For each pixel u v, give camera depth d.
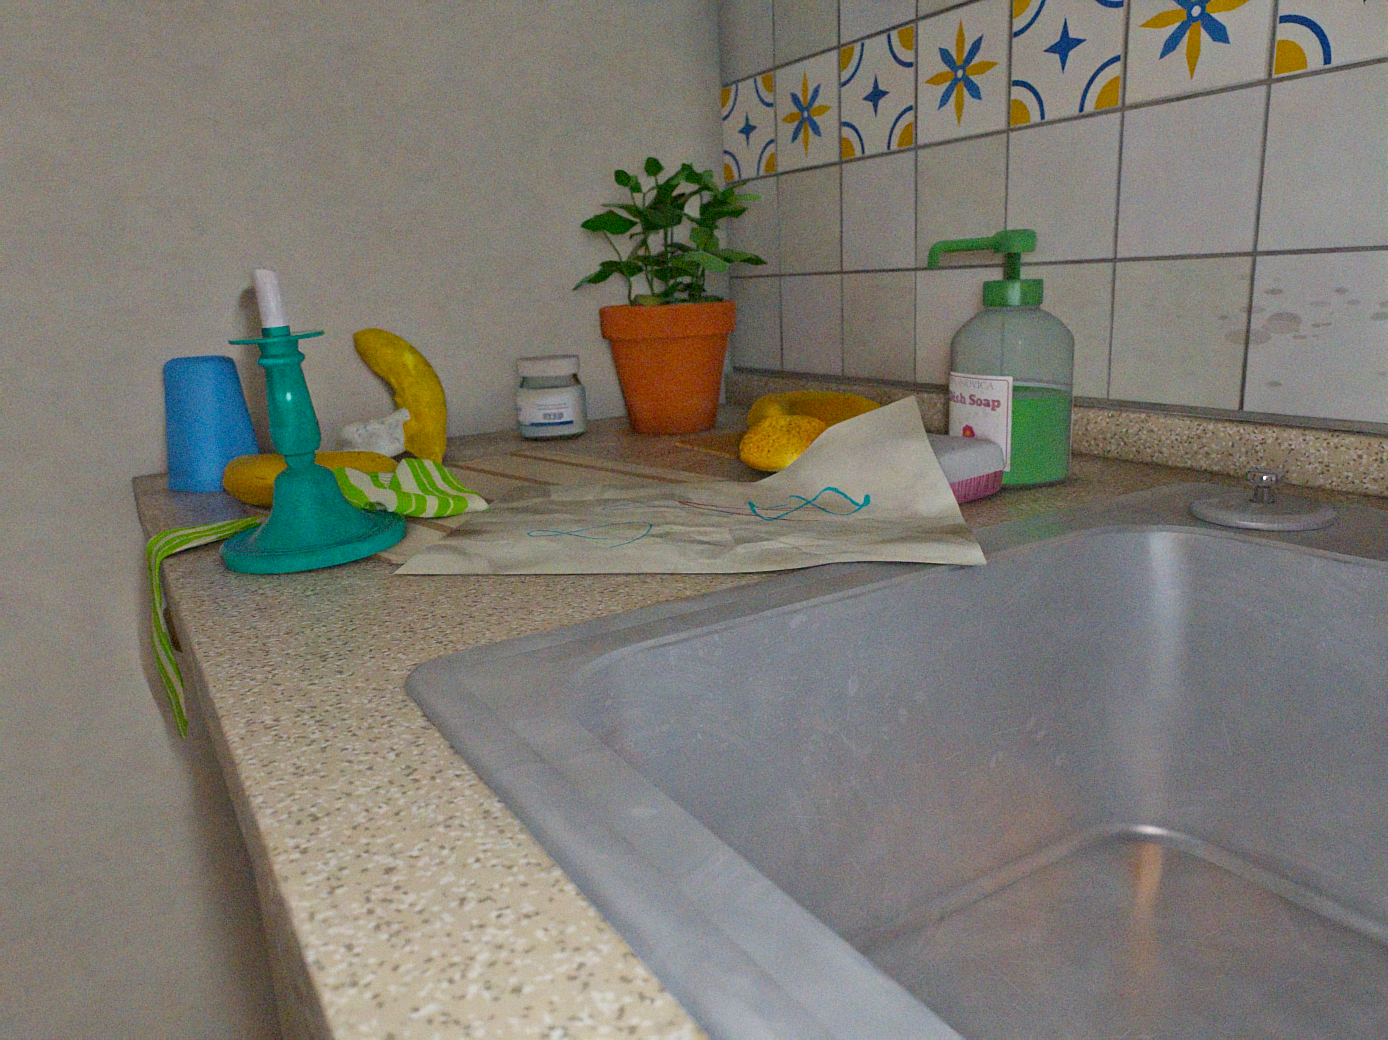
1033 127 0.747
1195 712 0.528
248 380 0.882
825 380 1.013
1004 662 0.500
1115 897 0.498
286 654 0.407
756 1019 0.188
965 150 0.802
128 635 0.869
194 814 0.926
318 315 0.903
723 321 0.910
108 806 0.886
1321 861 0.481
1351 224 0.572
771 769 0.430
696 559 0.512
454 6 0.916
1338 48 0.563
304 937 0.227
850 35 0.891
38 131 0.772
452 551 0.542
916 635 0.466
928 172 0.840
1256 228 0.620
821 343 0.998
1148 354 0.694
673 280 1.086
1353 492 0.586
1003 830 0.514
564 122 0.990
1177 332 0.673
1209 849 0.529
